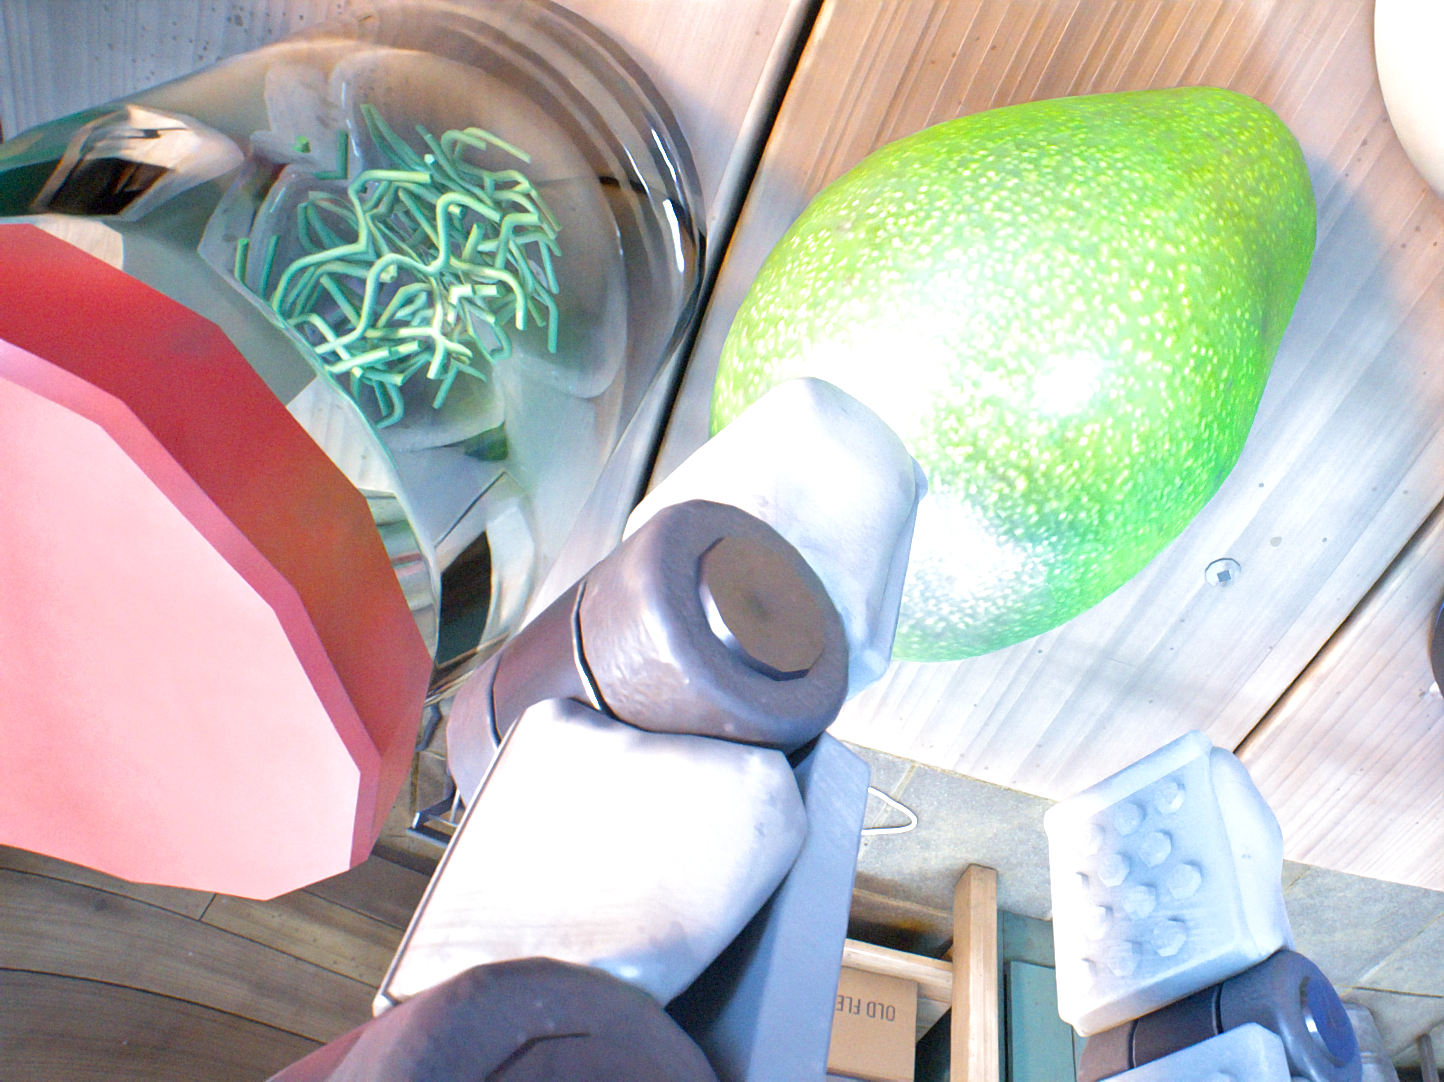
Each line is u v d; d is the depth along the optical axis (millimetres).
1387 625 222
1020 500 102
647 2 145
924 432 98
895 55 153
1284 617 219
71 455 54
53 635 62
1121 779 86
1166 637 219
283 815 74
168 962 1125
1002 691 225
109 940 1106
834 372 100
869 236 105
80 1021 1032
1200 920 71
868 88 155
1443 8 124
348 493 72
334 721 68
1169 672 225
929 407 98
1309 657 226
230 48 138
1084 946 76
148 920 1149
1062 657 220
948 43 153
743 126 156
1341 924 1719
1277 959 70
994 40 153
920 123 159
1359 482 201
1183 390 110
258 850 77
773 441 59
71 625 62
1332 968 1808
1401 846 268
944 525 102
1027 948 1571
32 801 73
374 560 75
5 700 66
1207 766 83
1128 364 105
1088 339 103
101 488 56
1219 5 152
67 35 133
